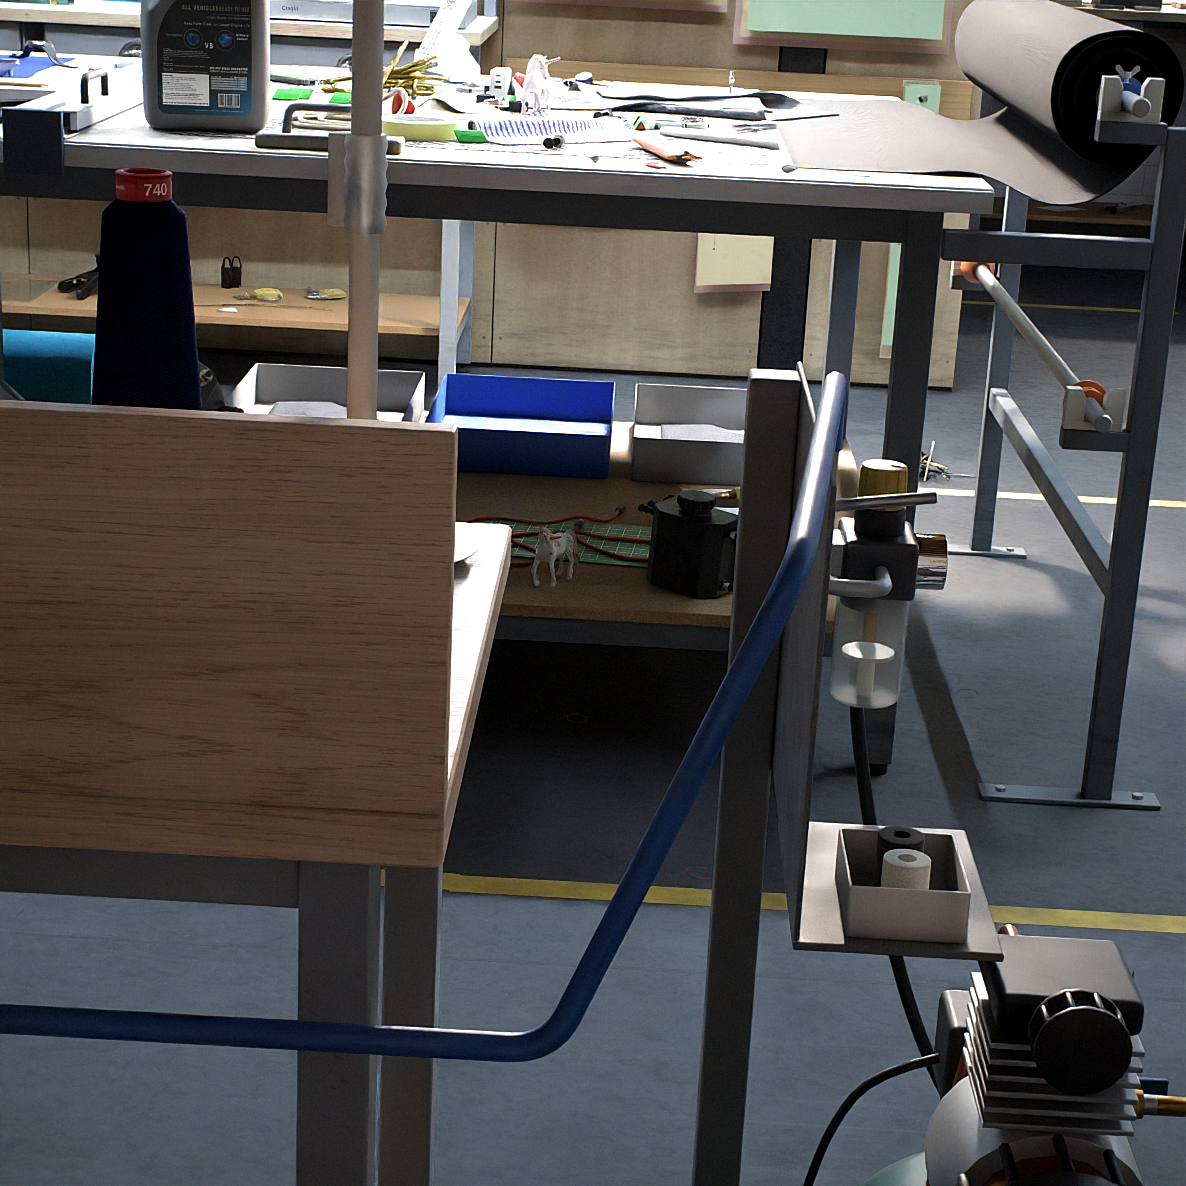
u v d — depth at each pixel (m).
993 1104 1.392
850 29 5.555
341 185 1.168
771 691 1.633
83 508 1.098
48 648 1.120
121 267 1.160
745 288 5.829
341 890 1.200
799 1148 2.357
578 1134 2.363
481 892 2.906
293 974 2.670
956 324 5.886
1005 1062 1.379
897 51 5.636
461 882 2.932
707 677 3.731
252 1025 1.149
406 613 1.109
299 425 1.082
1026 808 3.262
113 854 1.206
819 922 1.411
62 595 1.112
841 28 5.555
